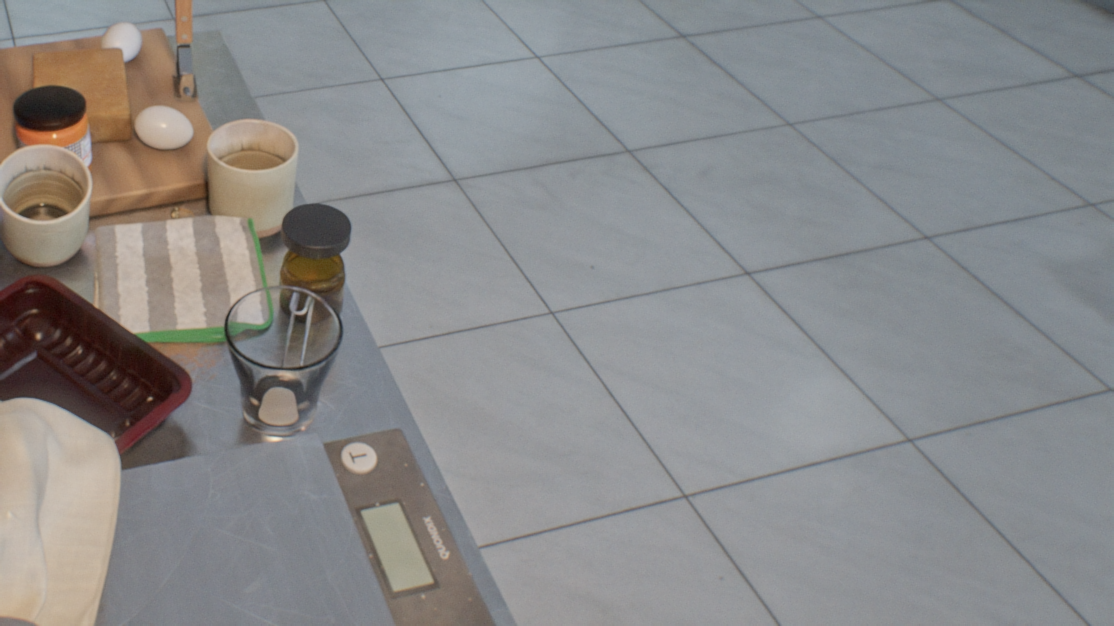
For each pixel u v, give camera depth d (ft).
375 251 7.382
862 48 9.659
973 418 6.277
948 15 10.170
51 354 2.797
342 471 2.383
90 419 2.641
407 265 7.272
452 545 2.238
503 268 7.261
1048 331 6.852
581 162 8.232
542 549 5.550
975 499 5.828
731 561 5.508
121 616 2.075
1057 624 5.255
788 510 5.757
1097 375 6.558
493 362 6.579
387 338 6.729
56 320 2.869
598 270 7.257
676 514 5.728
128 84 3.725
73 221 2.897
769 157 8.315
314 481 2.329
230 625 2.063
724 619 5.253
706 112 8.802
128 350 2.700
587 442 6.102
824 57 9.525
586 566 5.475
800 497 5.824
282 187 3.050
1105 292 7.148
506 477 5.904
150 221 3.250
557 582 5.401
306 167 8.136
